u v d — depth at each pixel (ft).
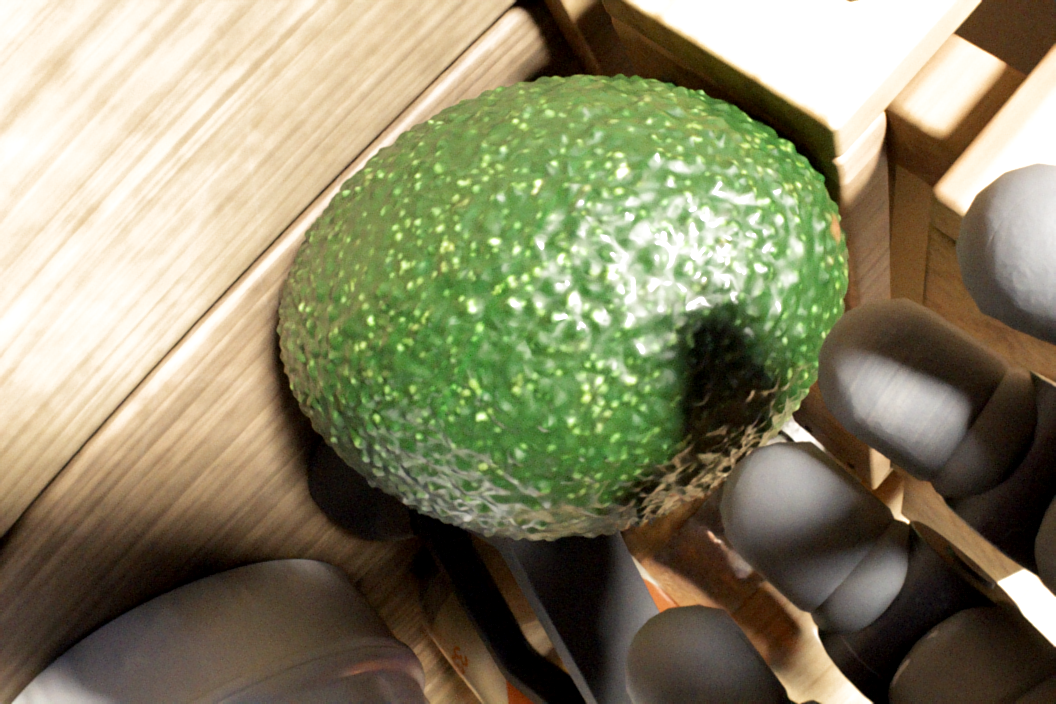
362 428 0.387
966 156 0.324
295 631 0.634
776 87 0.365
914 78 0.375
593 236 0.328
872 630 0.253
